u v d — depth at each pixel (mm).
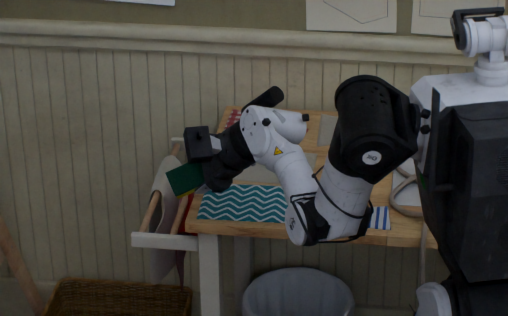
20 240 3417
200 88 3114
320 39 2976
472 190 1900
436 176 1985
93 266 3424
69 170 3284
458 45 2019
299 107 3100
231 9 2999
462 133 1921
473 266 2007
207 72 3089
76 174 3287
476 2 2902
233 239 3211
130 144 3220
